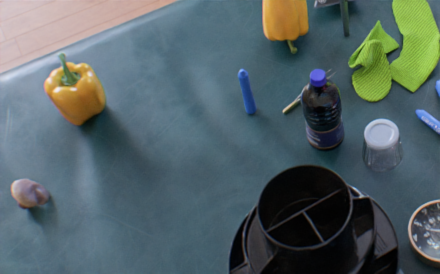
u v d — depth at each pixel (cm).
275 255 112.1
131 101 147.6
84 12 233.0
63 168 139.2
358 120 143.3
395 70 148.7
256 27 157.8
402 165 136.9
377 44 148.4
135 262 127.9
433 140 139.9
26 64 154.9
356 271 112.2
